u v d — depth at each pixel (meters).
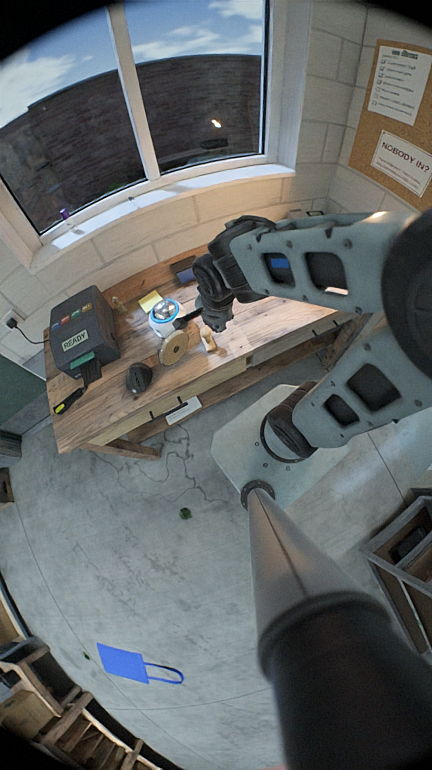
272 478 0.575
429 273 0.069
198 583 1.192
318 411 0.282
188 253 0.852
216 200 0.707
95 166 2.029
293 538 0.131
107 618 1.044
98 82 0.825
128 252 0.732
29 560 1.138
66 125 1.183
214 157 2.089
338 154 0.642
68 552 1.209
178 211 0.683
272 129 0.554
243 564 1.239
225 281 0.277
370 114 0.375
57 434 0.616
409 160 0.418
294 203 0.857
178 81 1.283
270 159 0.695
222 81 1.460
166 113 1.745
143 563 1.226
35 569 1.117
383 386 0.170
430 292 0.075
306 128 0.500
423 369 0.106
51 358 0.708
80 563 1.189
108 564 1.206
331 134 0.538
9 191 0.324
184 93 1.512
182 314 0.656
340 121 0.478
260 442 0.605
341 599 0.054
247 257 0.192
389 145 0.430
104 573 1.179
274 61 0.258
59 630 0.928
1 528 1.200
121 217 0.576
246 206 0.788
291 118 0.479
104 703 0.628
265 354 0.832
